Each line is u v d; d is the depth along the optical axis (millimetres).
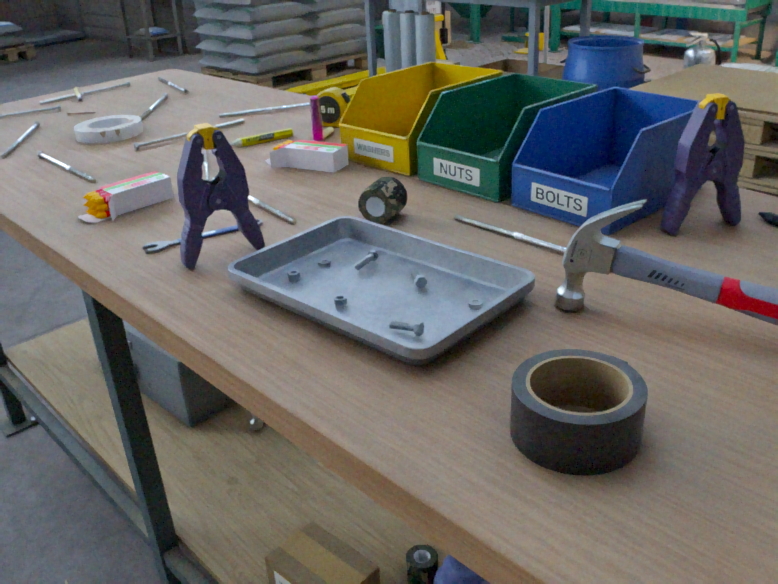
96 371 1911
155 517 1334
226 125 1525
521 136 1061
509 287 823
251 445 1616
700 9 5781
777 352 694
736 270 847
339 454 616
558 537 508
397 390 673
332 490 1478
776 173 3182
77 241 1026
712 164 907
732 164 914
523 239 943
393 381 686
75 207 1150
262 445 1614
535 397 572
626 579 473
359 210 1022
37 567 1615
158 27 7806
